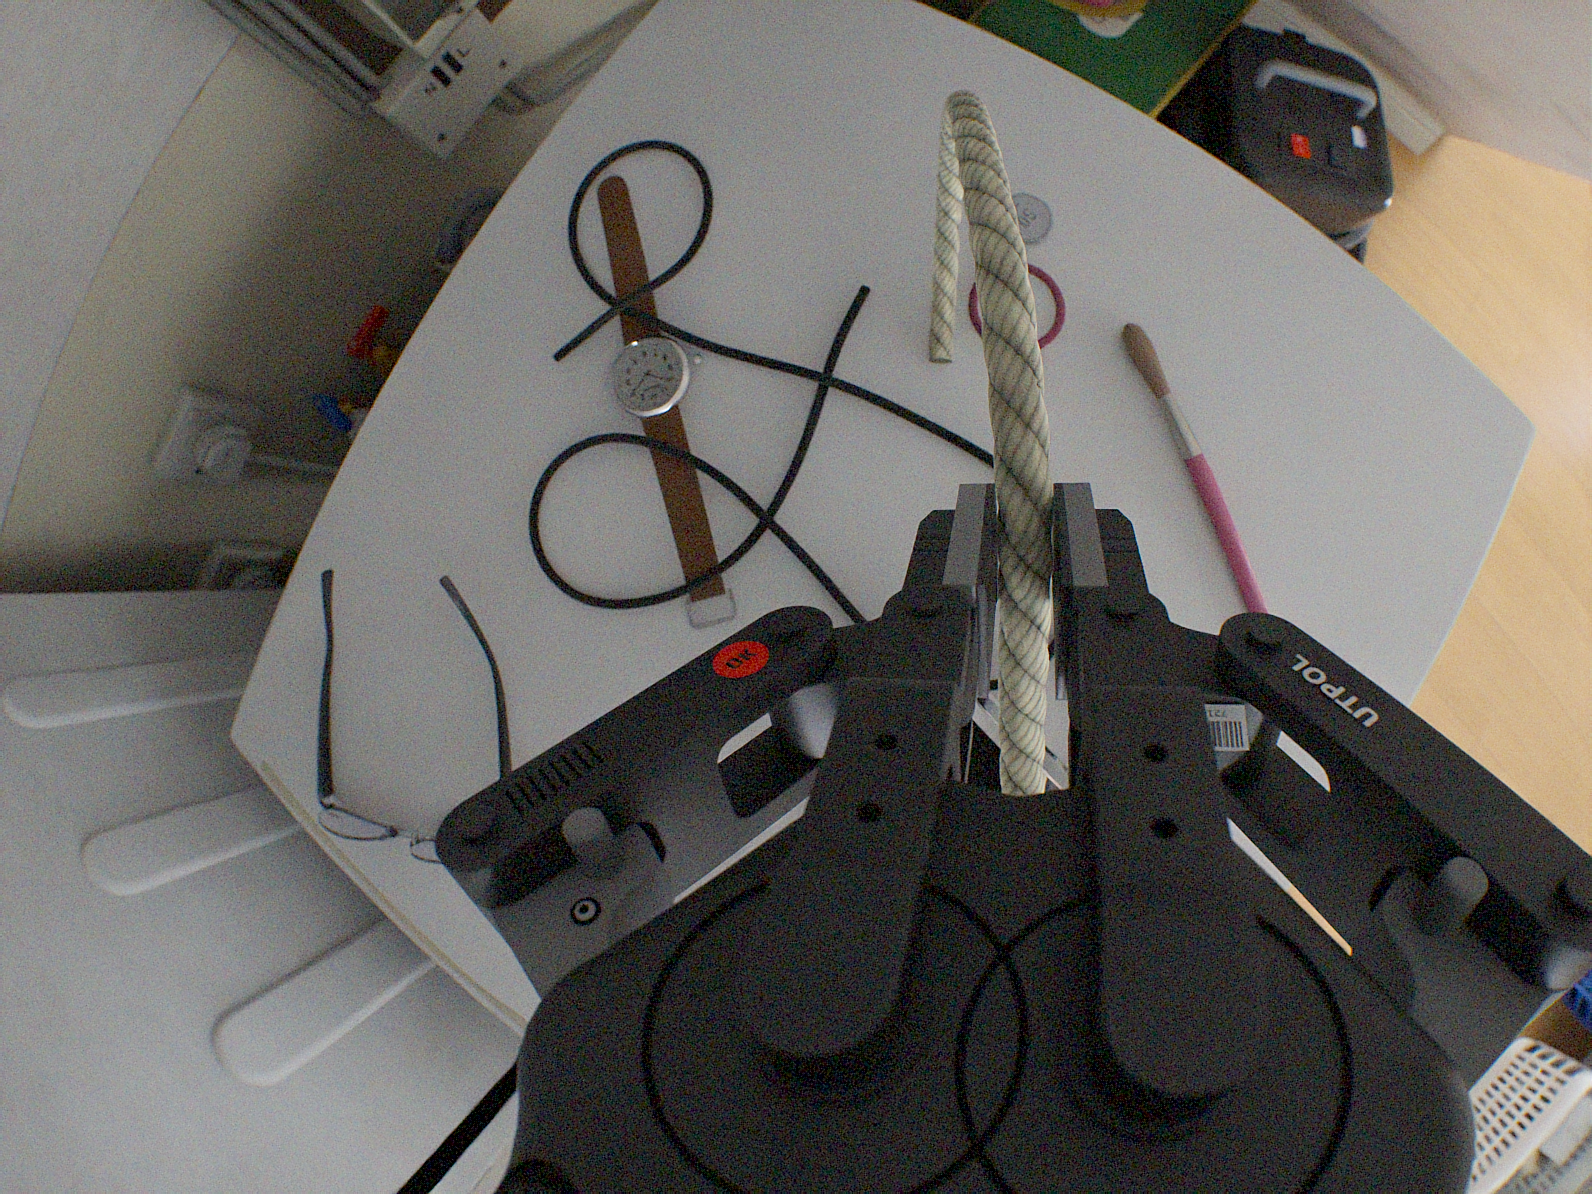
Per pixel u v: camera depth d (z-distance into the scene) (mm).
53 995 194
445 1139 297
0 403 321
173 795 353
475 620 324
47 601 367
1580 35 205
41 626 347
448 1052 353
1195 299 280
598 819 72
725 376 315
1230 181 276
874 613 303
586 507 326
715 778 87
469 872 68
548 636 329
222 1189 186
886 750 72
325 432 668
